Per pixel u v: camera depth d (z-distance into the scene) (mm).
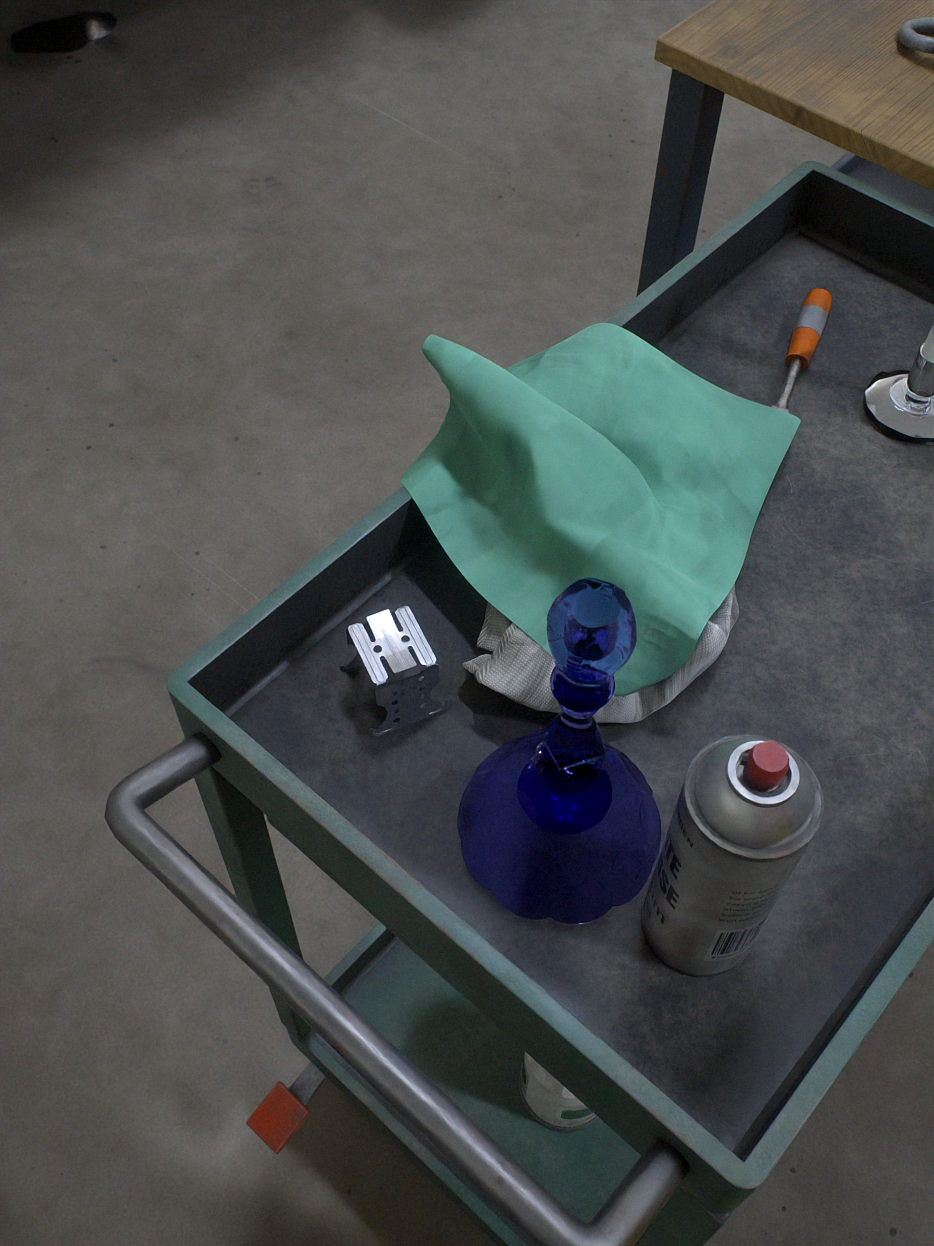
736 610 838
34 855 1603
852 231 1059
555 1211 578
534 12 2799
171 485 1972
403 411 2072
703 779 581
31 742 1700
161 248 2309
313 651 828
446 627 840
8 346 2152
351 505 1952
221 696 787
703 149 1200
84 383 2102
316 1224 1356
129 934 1544
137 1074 1446
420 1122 604
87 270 2271
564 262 2299
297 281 2260
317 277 2267
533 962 706
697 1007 692
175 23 2756
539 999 635
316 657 825
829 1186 1384
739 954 683
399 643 764
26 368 2121
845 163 1594
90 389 2094
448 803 764
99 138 2505
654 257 1308
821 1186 1384
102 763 1682
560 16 2791
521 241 2333
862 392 975
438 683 814
